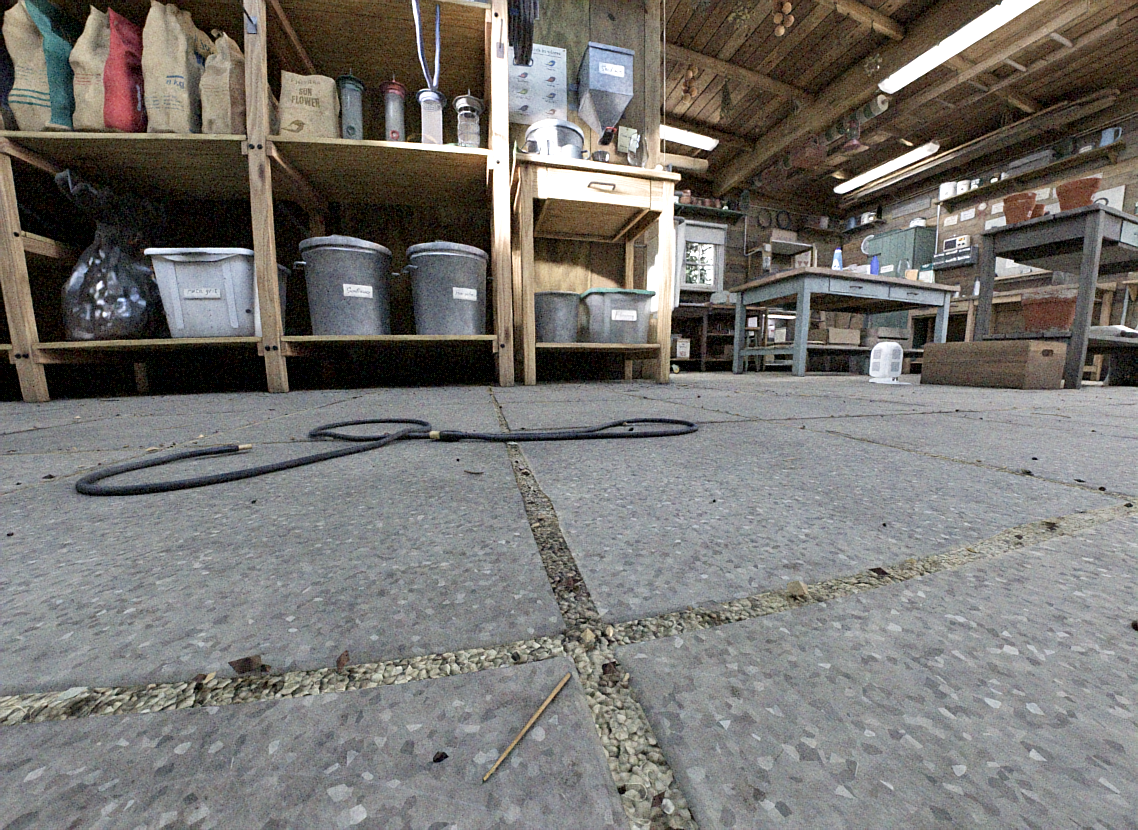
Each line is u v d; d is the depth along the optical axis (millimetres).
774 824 57
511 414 602
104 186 1055
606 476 261
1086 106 2695
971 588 119
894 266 4630
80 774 60
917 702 78
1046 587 115
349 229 1670
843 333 3158
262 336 1184
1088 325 1424
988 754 64
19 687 77
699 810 60
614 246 1972
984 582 121
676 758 70
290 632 104
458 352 1877
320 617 111
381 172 1346
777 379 2198
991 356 1480
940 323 3122
